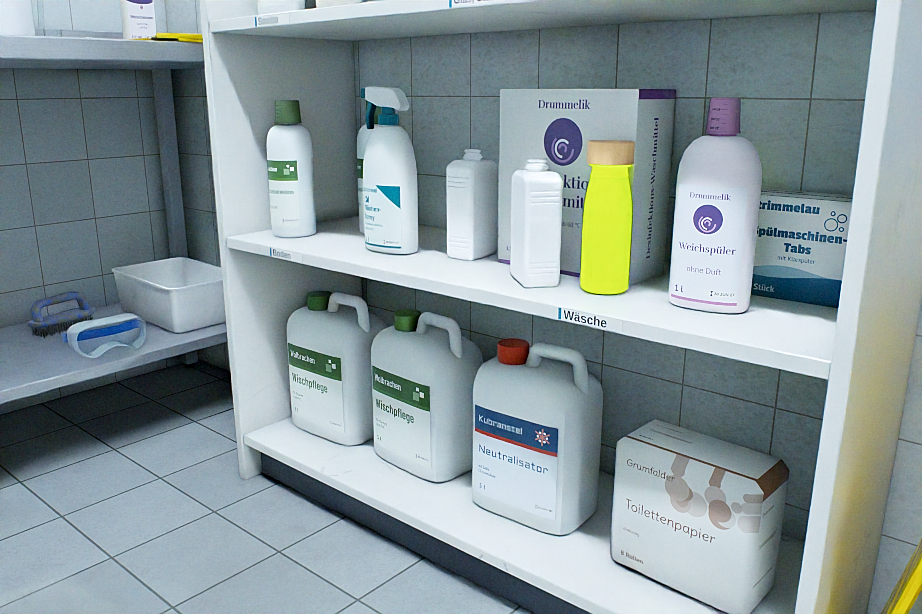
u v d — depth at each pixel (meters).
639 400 1.308
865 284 0.728
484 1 0.942
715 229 0.900
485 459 1.226
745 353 0.818
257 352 1.527
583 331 1.354
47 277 1.902
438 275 1.122
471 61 1.391
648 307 0.954
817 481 0.790
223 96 1.370
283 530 1.380
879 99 0.681
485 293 1.040
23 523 1.396
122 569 1.263
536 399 1.141
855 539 0.931
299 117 1.382
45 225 1.876
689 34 1.122
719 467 0.971
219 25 1.306
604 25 1.207
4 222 1.804
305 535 1.365
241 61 1.385
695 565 1.007
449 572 1.259
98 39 1.417
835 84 1.008
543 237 1.028
